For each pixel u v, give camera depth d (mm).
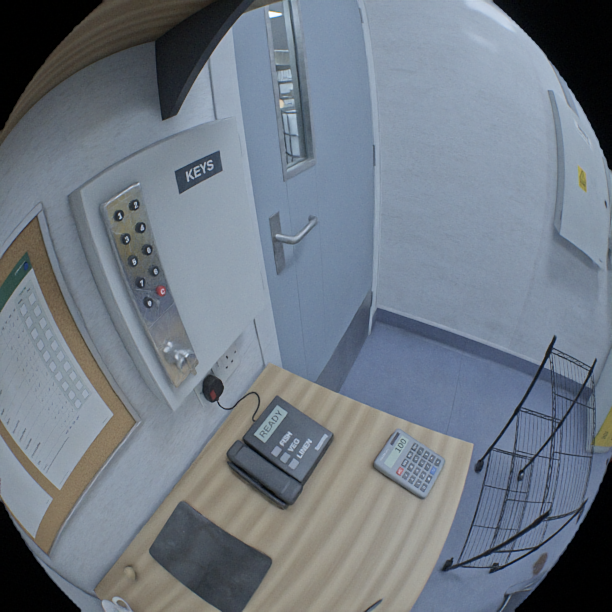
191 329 440
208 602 343
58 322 281
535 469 946
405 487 510
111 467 411
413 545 414
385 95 1119
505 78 631
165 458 550
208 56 267
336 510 506
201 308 449
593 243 601
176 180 340
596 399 801
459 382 1529
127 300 322
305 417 637
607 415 475
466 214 1237
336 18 651
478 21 442
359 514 491
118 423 409
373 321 1920
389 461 549
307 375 1145
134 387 452
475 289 1420
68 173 246
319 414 680
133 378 447
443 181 1221
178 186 346
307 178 797
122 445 414
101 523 371
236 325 539
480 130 935
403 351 1771
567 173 587
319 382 1284
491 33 448
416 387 1565
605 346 746
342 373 1573
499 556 676
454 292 1518
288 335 928
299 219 817
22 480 170
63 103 172
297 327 969
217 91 423
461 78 821
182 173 345
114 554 390
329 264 1075
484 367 1563
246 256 516
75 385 320
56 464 272
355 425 646
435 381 1569
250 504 530
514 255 1159
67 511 273
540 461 962
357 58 866
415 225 1453
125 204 269
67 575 168
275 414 639
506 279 1258
